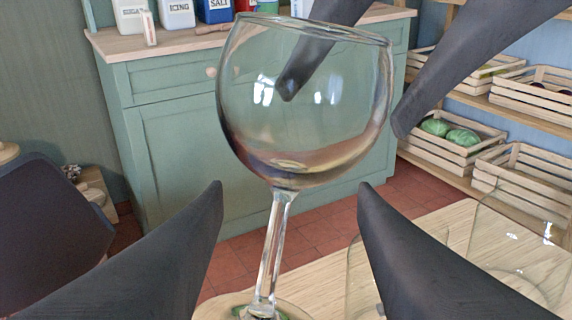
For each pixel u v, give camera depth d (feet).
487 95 5.914
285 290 1.755
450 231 2.059
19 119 5.480
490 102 5.813
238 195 5.729
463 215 2.168
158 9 5.241
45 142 5.740
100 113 5.928
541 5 0.638
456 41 0.623
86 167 6.139
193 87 4.776
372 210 0.418
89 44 5.515
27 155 2.550
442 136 7.206
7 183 2.548
